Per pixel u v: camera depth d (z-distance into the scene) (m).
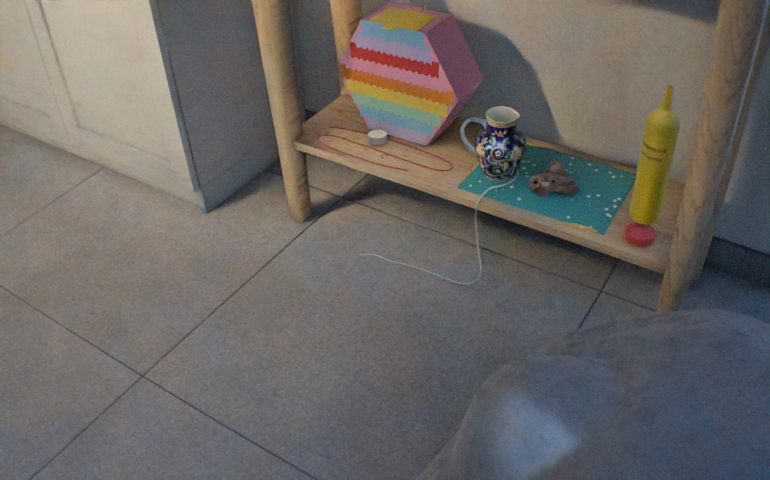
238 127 1.604
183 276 1.455
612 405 0.786
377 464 1.105
